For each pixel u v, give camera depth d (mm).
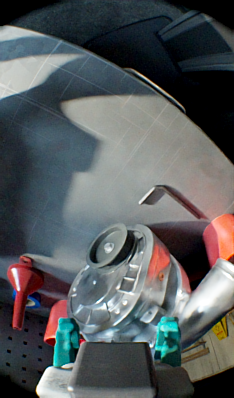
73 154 201
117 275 185
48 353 322
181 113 186
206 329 143
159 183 231
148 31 530
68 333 122
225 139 1085
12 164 197
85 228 256
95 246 234
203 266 295
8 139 180
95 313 175
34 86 154
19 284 268
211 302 149
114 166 213
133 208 247
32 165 201
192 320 149
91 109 176
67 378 57
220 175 233
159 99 176
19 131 178
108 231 235
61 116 177
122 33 534
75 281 243
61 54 139
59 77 153
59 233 257
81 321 178
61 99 167
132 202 241
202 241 286
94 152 202
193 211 255
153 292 172
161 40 552
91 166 210
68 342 109
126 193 234
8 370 219
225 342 2804
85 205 237
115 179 222
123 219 254
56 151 196
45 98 163
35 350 309
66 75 153
